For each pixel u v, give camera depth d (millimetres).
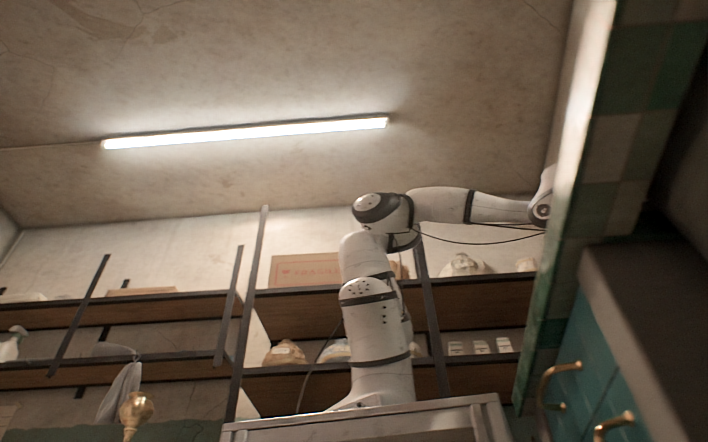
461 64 2360
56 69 2339
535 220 1201
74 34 2221
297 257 2241
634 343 560
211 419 2069
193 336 2390
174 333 2413
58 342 2430
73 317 2413
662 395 513
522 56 2337
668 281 617
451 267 2225
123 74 2364
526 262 2075
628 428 621
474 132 2643
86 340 2425
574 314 766
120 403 1884
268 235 2875
